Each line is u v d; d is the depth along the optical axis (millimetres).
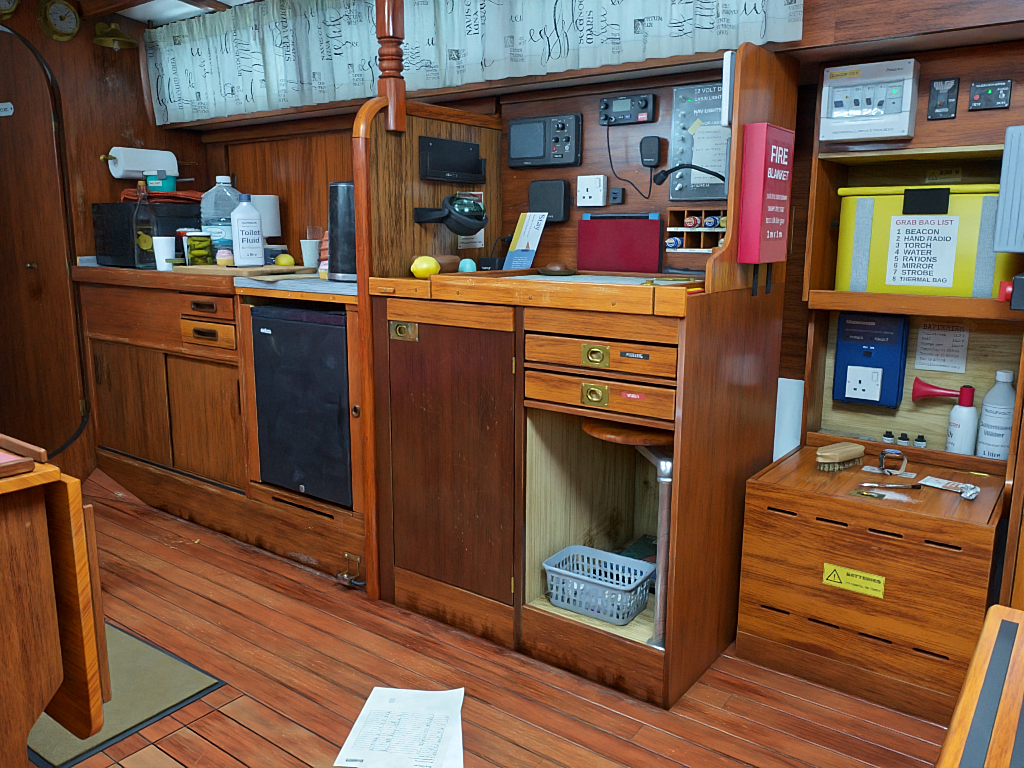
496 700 1817
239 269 2565
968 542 1659
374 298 2143
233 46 2881
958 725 510
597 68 2114
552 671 1938
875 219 2023
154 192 3050
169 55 3102
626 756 1626
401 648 2041
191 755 1624
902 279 2006
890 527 1747
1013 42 1767
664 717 1757
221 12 2890
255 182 3368
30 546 1078
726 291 1772
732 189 1744
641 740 1677
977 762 473
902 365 2156
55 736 1664
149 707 1766
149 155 3189
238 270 2536
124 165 3103
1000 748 488
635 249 2284
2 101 3128
